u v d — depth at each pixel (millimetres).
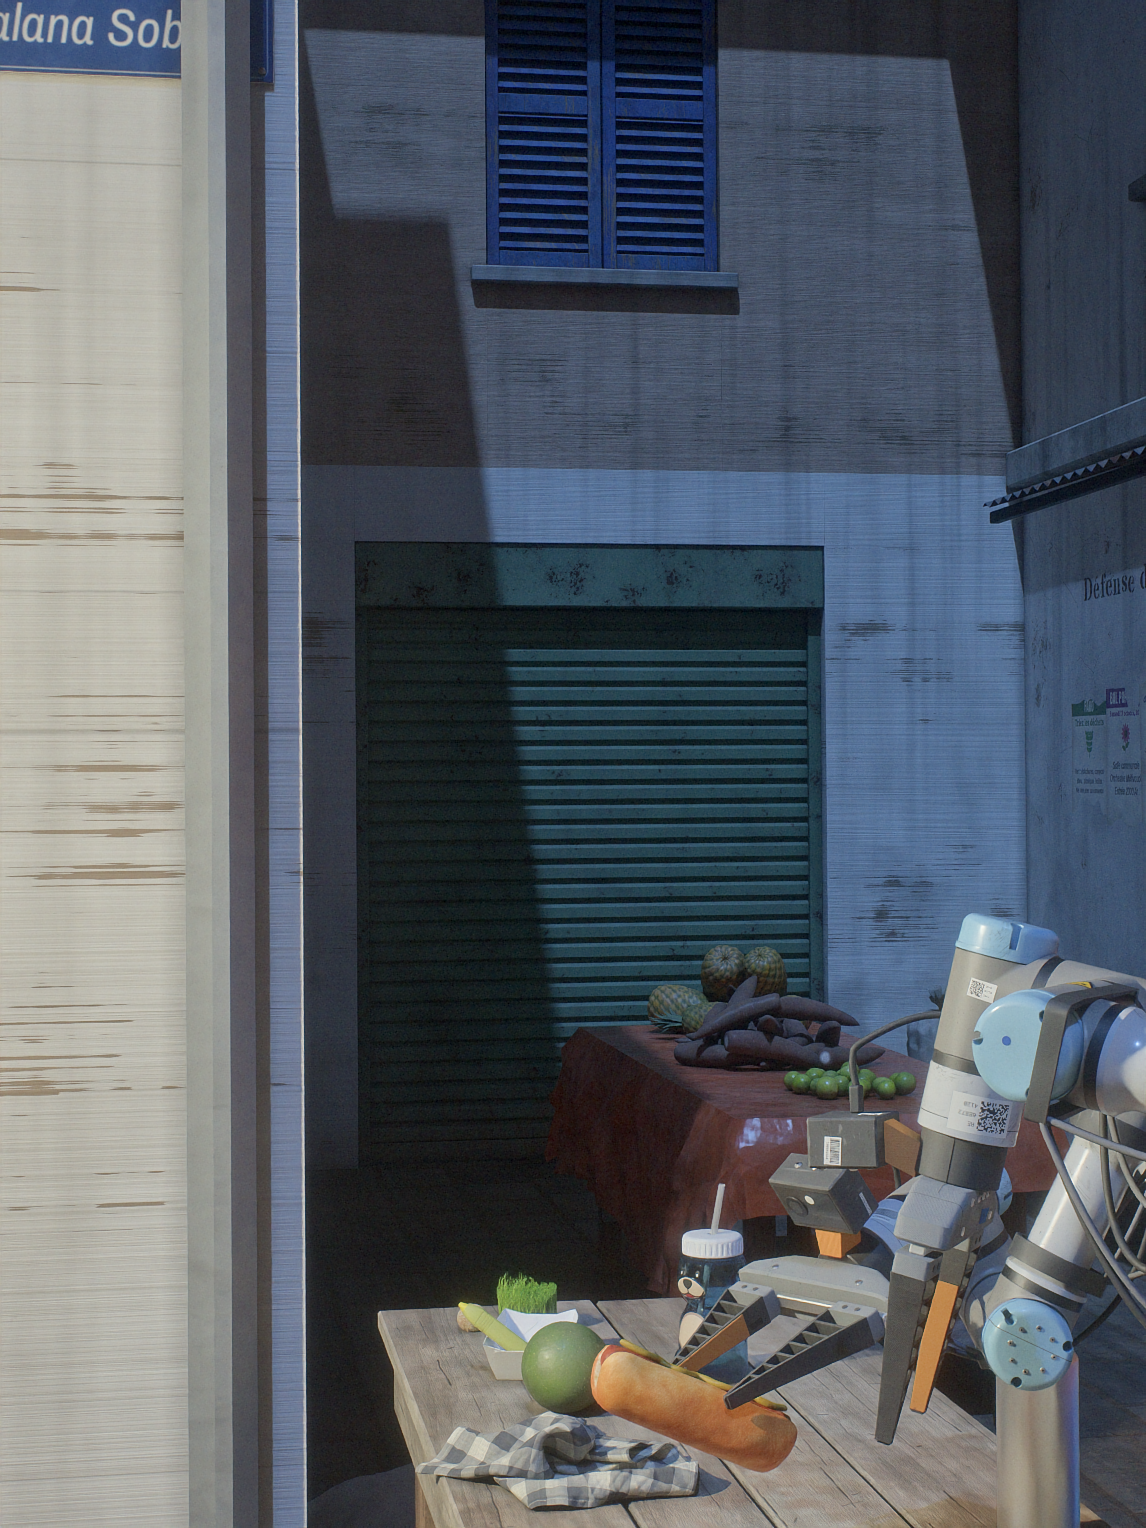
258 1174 2742
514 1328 2513
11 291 2709
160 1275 2721
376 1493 4105
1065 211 8465
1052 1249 1650
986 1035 1298
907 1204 1401
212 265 2660
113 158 2731
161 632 2732
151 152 2739
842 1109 4922
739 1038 5556
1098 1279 1649
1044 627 8691
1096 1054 1276
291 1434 2744
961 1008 1437
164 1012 2726
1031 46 8793
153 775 2728
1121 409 7801
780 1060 5641
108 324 2727
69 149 2723
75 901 2711
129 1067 2718
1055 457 8389
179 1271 2725
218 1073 2647
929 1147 1444
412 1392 2343
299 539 2761
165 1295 2721
